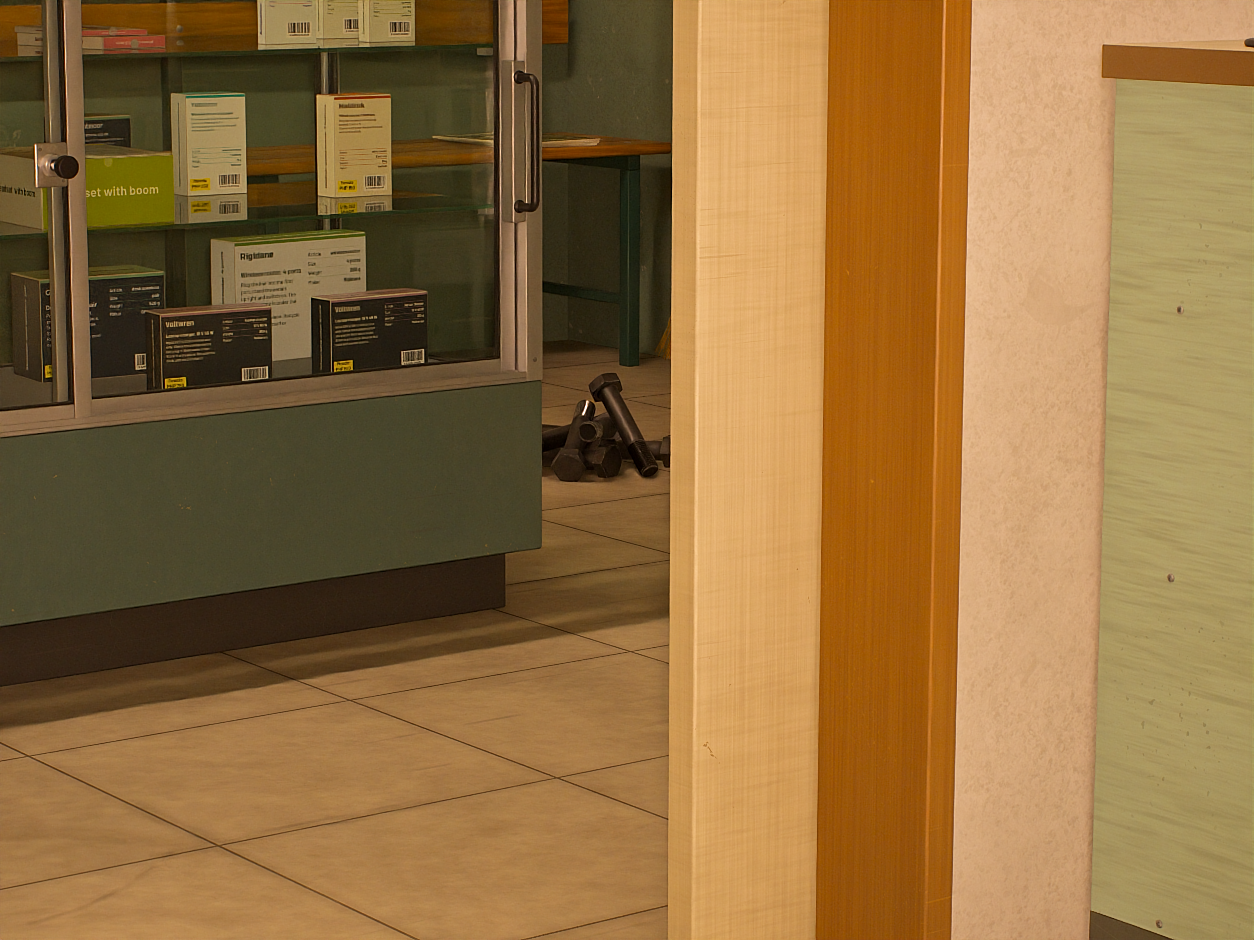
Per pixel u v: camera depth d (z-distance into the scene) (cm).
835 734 248.3
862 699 245.2
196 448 364.3
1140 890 248.1
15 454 350.3
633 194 608.0
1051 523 245.0
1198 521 239.0
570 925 273.9
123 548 360.3
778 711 248.4
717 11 234.7
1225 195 233.4
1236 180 232.4
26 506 352.0
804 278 243.6
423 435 383.5
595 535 446.4
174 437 362.3
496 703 351.0
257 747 332.2
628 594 407.6
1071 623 248.0
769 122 239.3
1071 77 239.4
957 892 244.5
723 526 242.2
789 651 248.2
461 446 387.2
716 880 247.0
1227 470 236.1
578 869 290.0
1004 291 238.3
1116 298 243.5
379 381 381.0
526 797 313.6
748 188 238.9
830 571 246.7
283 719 343.8
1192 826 242.8
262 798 313.0
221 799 312.6
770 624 246.6
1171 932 245.8
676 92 236.8
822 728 249.6
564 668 367.4
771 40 238.2
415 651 375.7
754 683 246.5
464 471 388.0
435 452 384.9
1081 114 240.7
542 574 419.9
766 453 243.8
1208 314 236.0
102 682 360.1
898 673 241.5
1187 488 239.6
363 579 386.0
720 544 242.3
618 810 309.1
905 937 244.0
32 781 318.9
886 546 241.1
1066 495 245.6
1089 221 242.8
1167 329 239.5
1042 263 240.4
